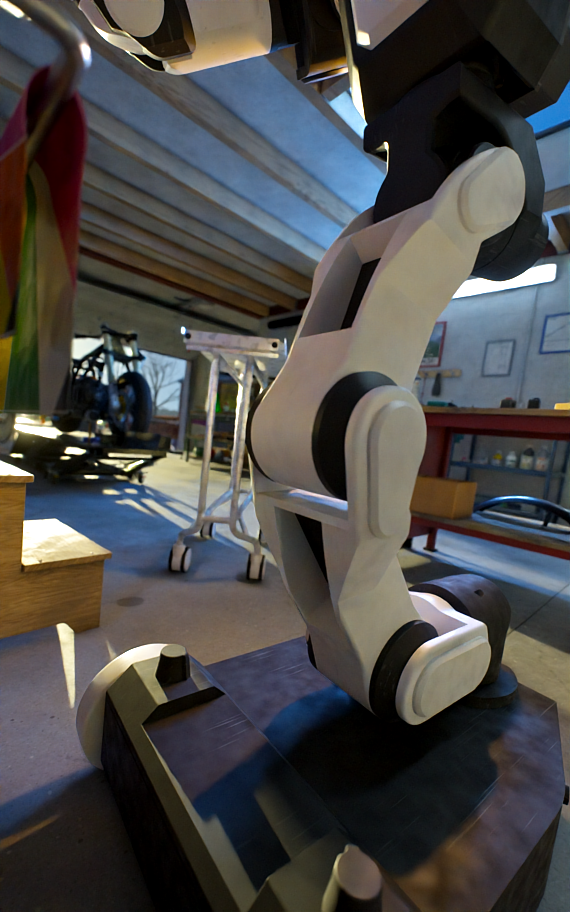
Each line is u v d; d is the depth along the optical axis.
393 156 0.477
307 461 0.386
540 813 0.459
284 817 0.399
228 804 0.407
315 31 0.586
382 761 0.510
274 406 0.427
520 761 0.535
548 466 2.865
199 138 2.572
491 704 0.641
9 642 0.959
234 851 0.362
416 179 0.459
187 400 8.917
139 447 2.846
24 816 0.553
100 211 3.572
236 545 1.981
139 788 0.457
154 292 5.695
